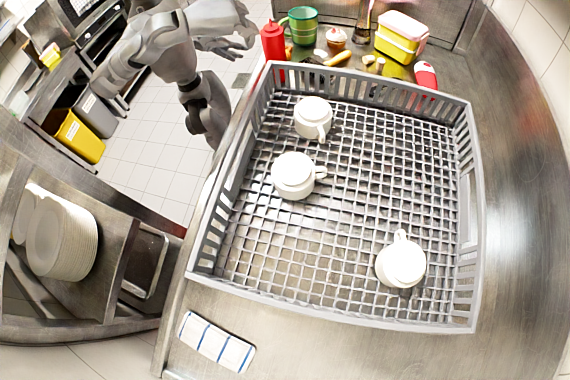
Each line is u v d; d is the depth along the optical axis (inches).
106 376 10.32
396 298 15.41
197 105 32.24
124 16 56.04
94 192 14.62
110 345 15.07
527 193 12.84
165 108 71.87
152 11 17.95
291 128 21.58
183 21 11.57
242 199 19.16
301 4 26.78
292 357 14.56
